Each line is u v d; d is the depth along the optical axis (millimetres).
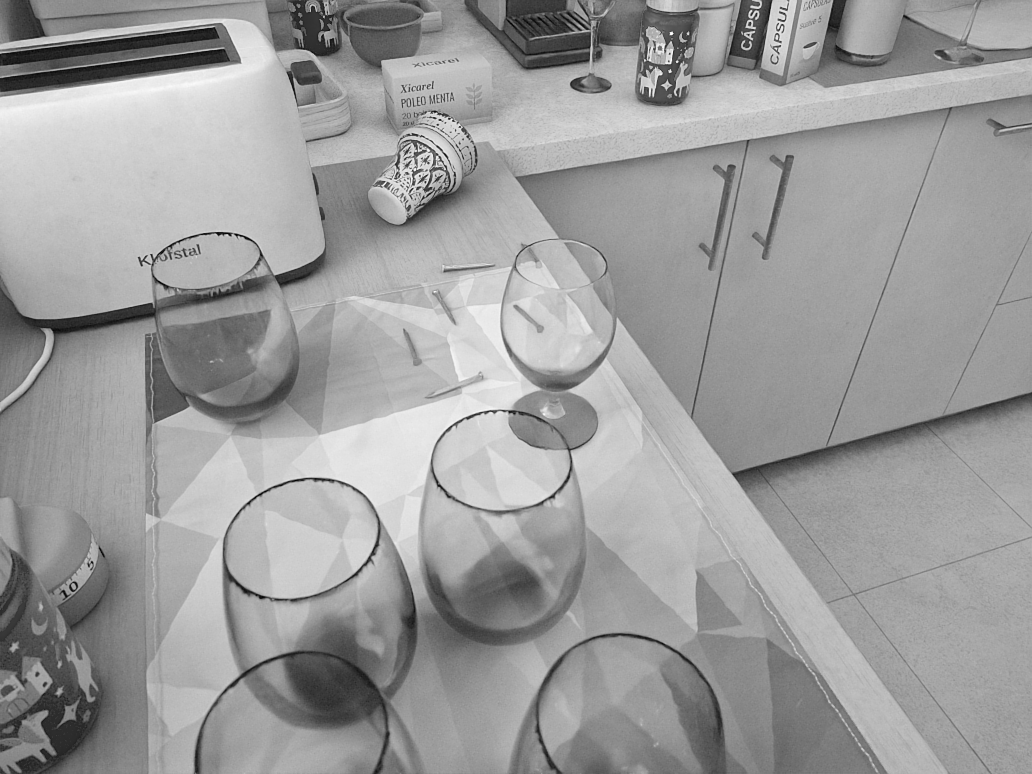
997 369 1758
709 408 1522
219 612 491
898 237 1391
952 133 1279
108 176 624
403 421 614
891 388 1674
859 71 1183
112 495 561
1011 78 1193
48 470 578
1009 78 1192
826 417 1665
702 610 493
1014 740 1370
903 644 1503
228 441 599
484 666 465
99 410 624
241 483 568
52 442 599
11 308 722
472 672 462
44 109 585
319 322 706
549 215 1133
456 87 1015
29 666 380
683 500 557
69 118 593
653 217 1194
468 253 789
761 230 1279
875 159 1262
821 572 1621
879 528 1703
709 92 1131
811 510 1739
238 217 684
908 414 1758
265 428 609
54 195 618
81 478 573
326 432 606
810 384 1576
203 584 506
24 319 690
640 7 1244
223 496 559
